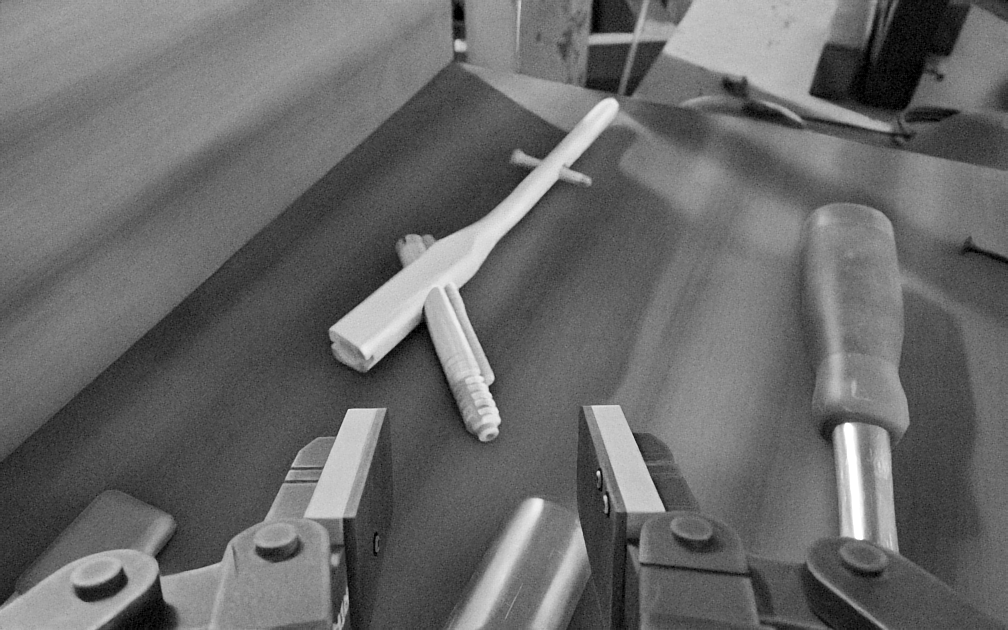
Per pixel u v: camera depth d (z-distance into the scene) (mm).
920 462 222
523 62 1089
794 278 283
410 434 229
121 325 248
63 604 78
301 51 294
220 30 252
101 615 76
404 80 376
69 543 193
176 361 251
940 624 75
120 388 242
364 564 103
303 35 293
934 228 307
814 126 887
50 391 229
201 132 257
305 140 313
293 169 311
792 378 246
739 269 287
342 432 119
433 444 226
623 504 98
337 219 310
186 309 270
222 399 239
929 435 229
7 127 193
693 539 87
